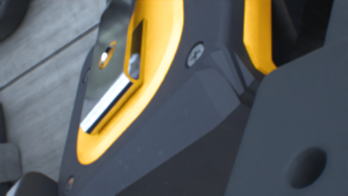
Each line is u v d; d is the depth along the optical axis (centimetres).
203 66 7.2
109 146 9.2
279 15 8.1
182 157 7.4
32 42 22.0
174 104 7.4
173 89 7.5
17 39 22.4
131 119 8.8
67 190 10.3
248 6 7.9
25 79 22.1
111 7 12.0
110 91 8.9
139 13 11.2
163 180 7.9
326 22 8.3
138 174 7.9
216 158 7.3
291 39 7.8
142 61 9.3
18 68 22.3
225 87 6.9
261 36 7.6
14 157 21.6
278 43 8.1
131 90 8.8
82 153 10.1
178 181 7.9
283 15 8.1
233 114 6.7
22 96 22.1
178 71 8.0
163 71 8.4
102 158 9.2
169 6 9.6
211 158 7.3
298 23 7.9
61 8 21.3
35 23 21.9
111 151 9.0
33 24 22.0
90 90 10.1
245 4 7.9
